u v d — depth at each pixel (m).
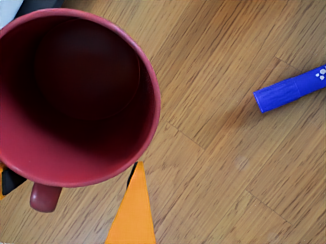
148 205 0.101
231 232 0.244
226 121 0.249
